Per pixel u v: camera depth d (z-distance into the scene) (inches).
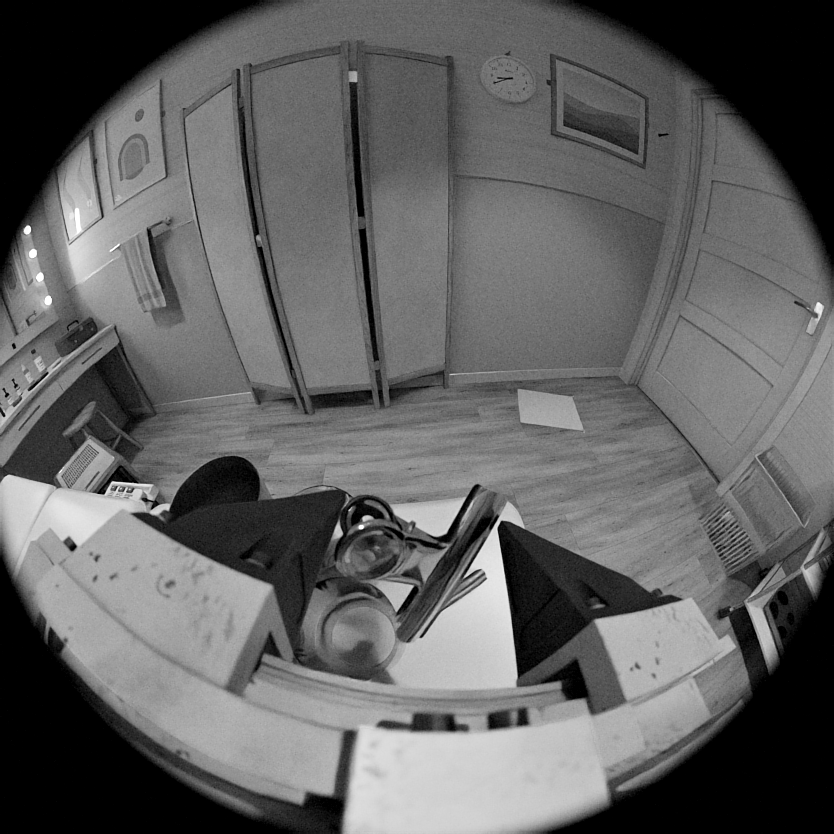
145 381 52.30
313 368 49.74
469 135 30.76
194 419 56.58
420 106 25.07
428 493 41.81
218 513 2.21
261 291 39.36
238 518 2.28
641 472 41.58
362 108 22.72
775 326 20.83
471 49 19.04
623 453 45.58
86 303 34.03
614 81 18.68
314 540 2.53
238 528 2.11
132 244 29.13
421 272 43.53
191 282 40.44
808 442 14.56
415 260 41.71
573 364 63.77
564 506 38.37
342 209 32.55
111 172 18.79
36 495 9.99
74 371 29.28
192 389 56.62
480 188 37.21
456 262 46.17
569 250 44.83
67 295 30.00
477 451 48.19
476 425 53.37
